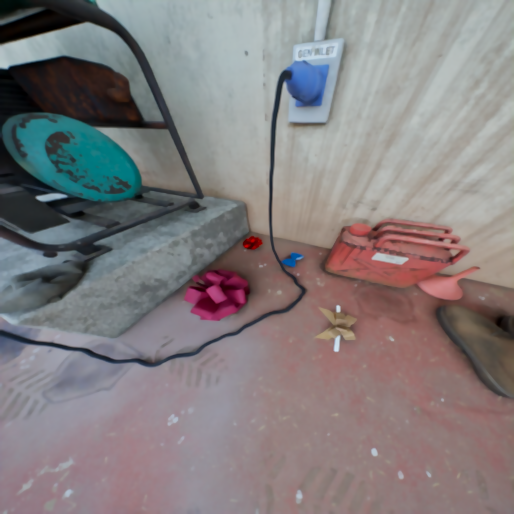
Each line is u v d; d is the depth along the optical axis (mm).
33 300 284
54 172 335
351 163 479
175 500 261
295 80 288
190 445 306
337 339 461
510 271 568
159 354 427
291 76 282
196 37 386
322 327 489
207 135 568
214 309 451
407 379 390
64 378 384
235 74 414
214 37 375
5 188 331
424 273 506
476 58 284
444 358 427
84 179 374
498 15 250
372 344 452
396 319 512
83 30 454
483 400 361
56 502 258
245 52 377
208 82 447
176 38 400
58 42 501
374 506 259
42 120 302
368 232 506
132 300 448
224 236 705
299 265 707
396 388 376
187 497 263
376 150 434
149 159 761
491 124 334
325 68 335
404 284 579
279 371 400
